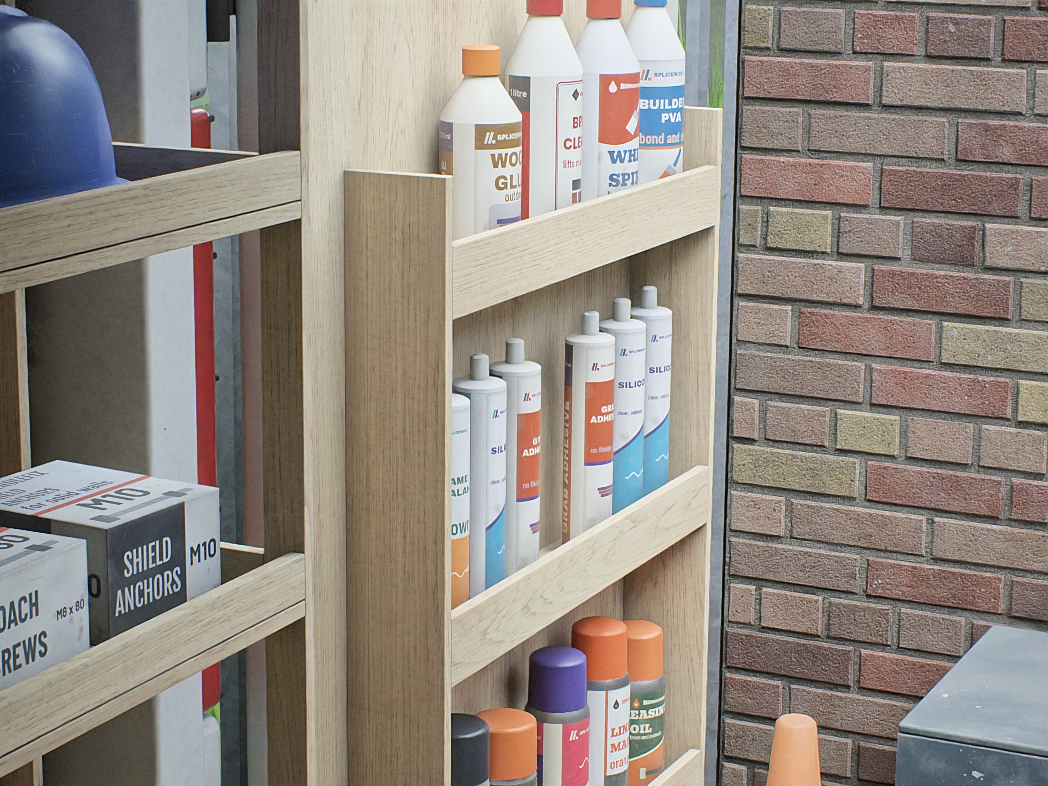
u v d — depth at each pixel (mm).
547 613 2227
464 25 2164
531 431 2235
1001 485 3571
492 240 2044
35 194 1500
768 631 3788
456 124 2091
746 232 3672
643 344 2437
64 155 1517
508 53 2249
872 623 3704
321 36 1942
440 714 2058
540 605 2211
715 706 3845
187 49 1843
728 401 3766
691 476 2523
